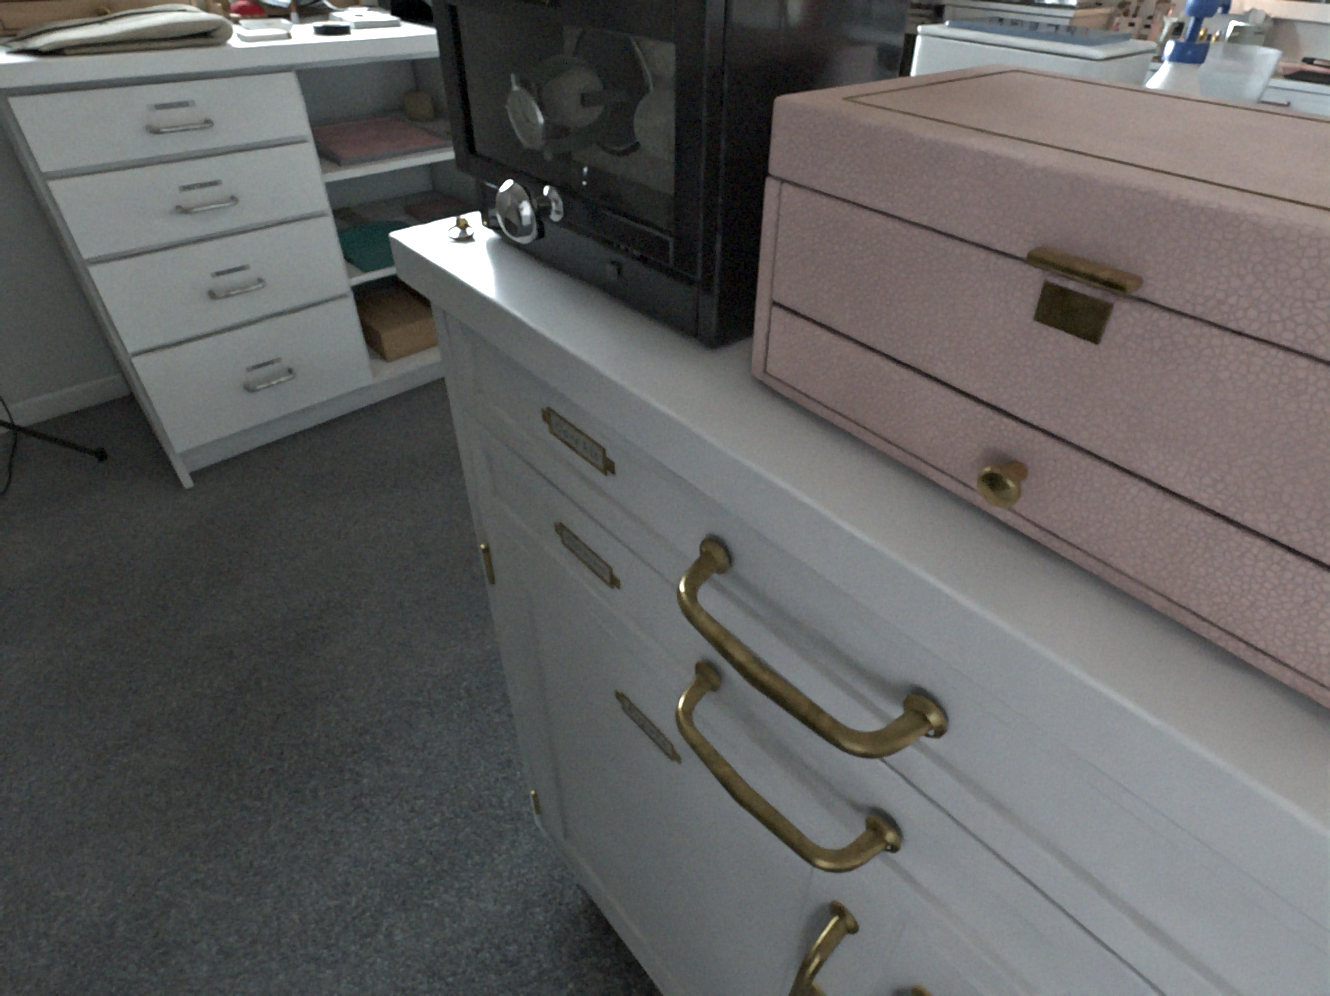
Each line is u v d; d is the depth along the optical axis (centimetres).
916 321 26.8
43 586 138.4
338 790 108.2
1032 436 24.9
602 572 50.8
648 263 39.0
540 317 41.0
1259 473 20.0
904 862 37.1
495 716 119.4
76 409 186.8
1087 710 22.6
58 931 91.8
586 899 97.2
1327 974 22.2
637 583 47.6
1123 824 25.9
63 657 125.5
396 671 125.7
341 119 199.6
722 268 35.5
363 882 97.9
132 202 132.8
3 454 171.1
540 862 100.9
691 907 64.9
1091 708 22.5
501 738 116.2
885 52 37.4
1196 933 25.3
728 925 59.6
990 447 26.4
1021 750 28.2
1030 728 26.6
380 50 149.9
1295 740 20.6
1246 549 20.9
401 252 50.5
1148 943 26.4
